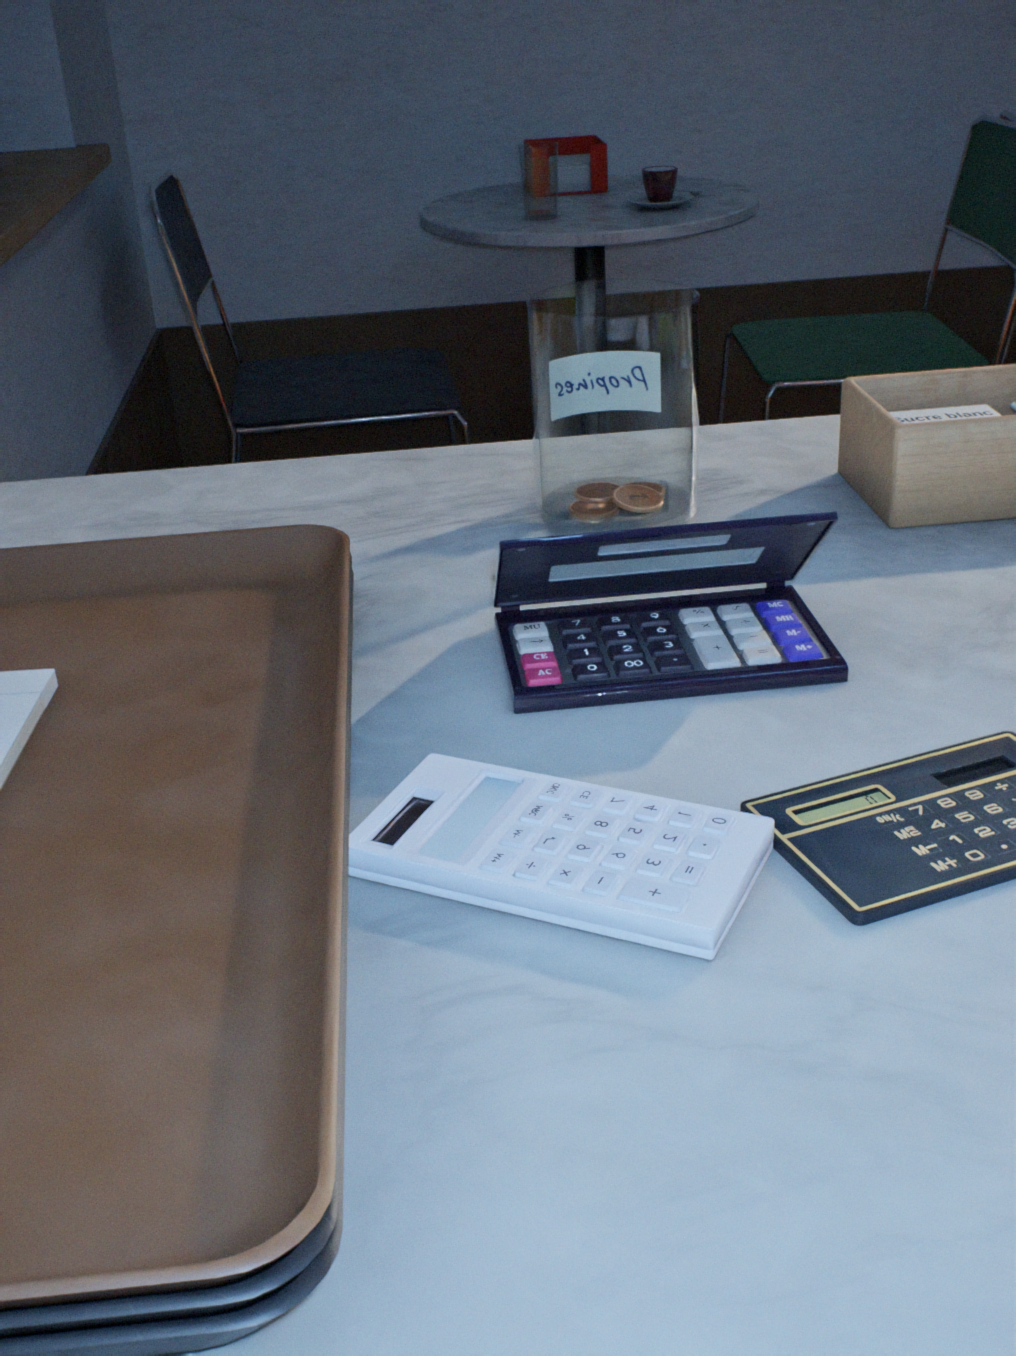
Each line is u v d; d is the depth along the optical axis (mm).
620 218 2459
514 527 719
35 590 622
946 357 2662
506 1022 394
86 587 623
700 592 638
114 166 2736
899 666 566
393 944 427
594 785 477
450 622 624
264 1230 305
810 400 3261
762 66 2952
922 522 690
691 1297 312
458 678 577
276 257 3024
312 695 520
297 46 2852
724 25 2911
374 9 2837
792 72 2963
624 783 500
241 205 2972
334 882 392
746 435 827
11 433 1822
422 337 3114
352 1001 405
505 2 2854
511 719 544
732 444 814
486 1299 314
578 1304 312
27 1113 346
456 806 472
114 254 2652
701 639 577
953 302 3194
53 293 2128
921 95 3007
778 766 505
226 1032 368
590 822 456
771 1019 389
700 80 2953
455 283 3083
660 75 2941
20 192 1956
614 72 2930
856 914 422
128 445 2550
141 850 444
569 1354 301
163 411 2977
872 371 2606
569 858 441
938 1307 307
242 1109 343
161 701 531
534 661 567
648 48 2916
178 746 501
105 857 442
